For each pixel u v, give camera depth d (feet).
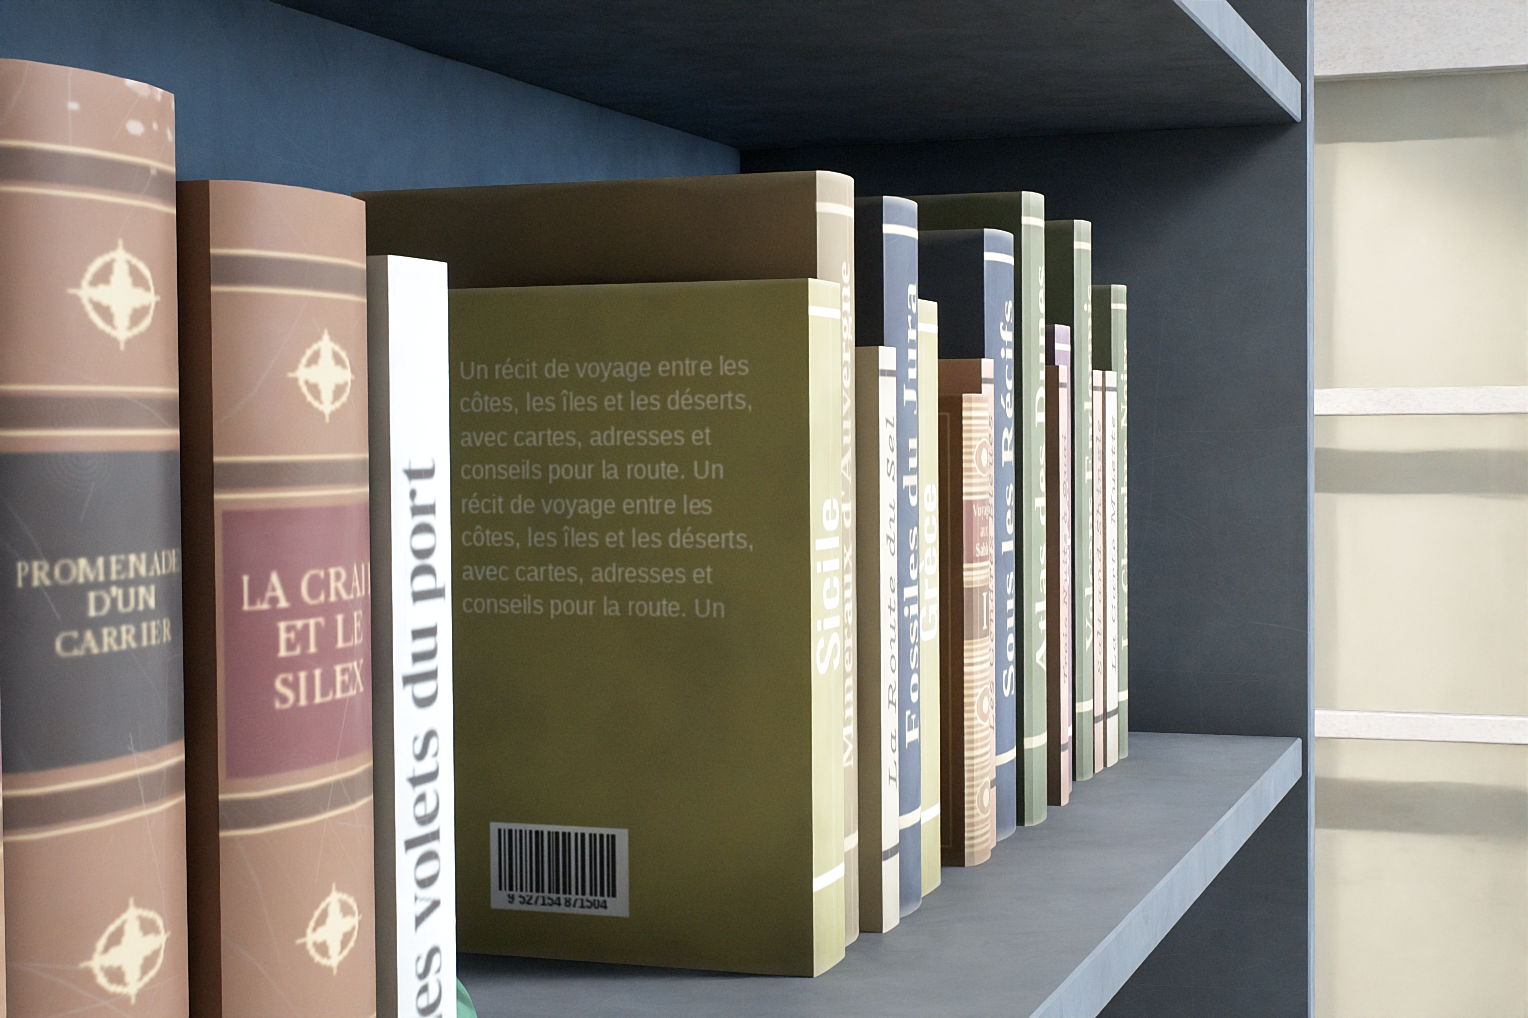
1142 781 3.389
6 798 0.874
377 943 1.106
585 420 2.253
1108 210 3.929
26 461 0.874
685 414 2.219
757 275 2.296
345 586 1.047
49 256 0.881
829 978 2.191
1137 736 3.880
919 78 3.300
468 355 2.291
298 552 1.011
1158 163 3.900
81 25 2.345
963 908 2.505
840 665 2.263
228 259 0.982
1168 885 2.672
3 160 0.868
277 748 1.002
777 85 3.356
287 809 1.007
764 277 2.294
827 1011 2.067
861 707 2.386
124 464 0.919
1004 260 2.916
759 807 2.208
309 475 1.018
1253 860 3.885
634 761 2.248
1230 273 3.867
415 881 1.116
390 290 1.094
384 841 1.103
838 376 2.255
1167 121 3.788
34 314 0.876
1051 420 3.163
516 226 2.378
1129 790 3.306
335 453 1.038
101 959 0.906
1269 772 3.487
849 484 2.331
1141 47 3.045
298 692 1.012
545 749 2.278
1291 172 3.830
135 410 0.926
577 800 2.268
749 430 2.199
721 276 2.308
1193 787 3.329
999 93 3.455
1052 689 3.174
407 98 2.985
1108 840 2.909
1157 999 3.945
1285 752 3.681
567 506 2.262
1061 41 2.992
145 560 0.932
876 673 2.380
